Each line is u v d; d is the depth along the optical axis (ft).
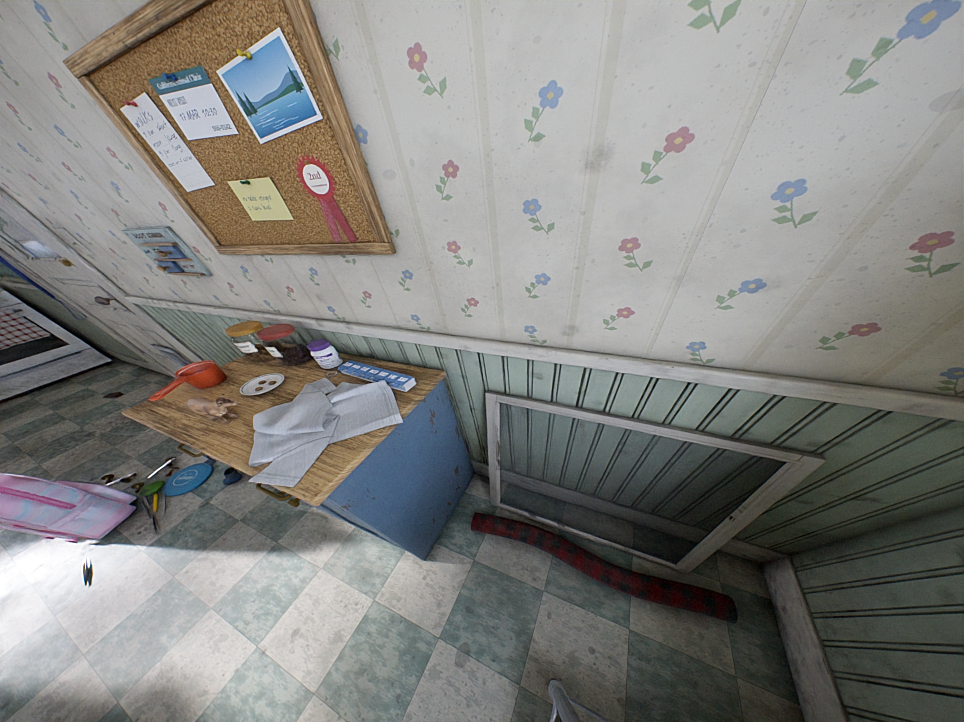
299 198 1.704
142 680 2.530
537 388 2.182
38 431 5.769
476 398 2.620
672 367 1.557
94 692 2.491
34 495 3.164
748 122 0.884
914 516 1.737
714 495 2.346
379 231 1.636
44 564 3.477
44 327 6.980
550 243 1.376
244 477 4.341
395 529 2.394
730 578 2.789
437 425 2.629
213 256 2.559
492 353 2.014
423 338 2.183
